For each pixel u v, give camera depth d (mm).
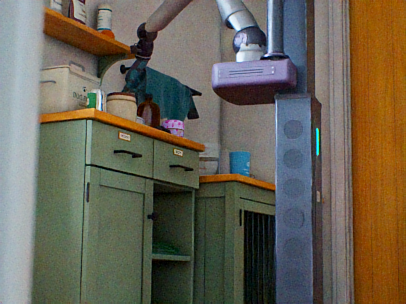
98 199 2551
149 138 2844
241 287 3127
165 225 3173
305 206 2387
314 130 2458
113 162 2638
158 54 3814
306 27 2492
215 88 2460
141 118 3022
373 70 4039
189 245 3108
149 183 2824
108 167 2611
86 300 2461
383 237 3888
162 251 2969
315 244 2401
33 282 2560
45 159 2612
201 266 3161
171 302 3108
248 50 2541
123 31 3561
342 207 3919
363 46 4084
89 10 3344
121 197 2677
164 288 3132
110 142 2630
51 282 2525
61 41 3164
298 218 2387
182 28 4038
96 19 3384
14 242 150
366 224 3938
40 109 2691
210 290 3126
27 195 152
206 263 3152
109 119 2604
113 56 3335
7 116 154
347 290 3864
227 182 3145
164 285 3134
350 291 3891
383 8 4063
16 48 156
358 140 4022
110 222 2612
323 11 4145
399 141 3922
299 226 2383
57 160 2587
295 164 2416
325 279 3925
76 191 2532
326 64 4092
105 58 3354
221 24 4428
